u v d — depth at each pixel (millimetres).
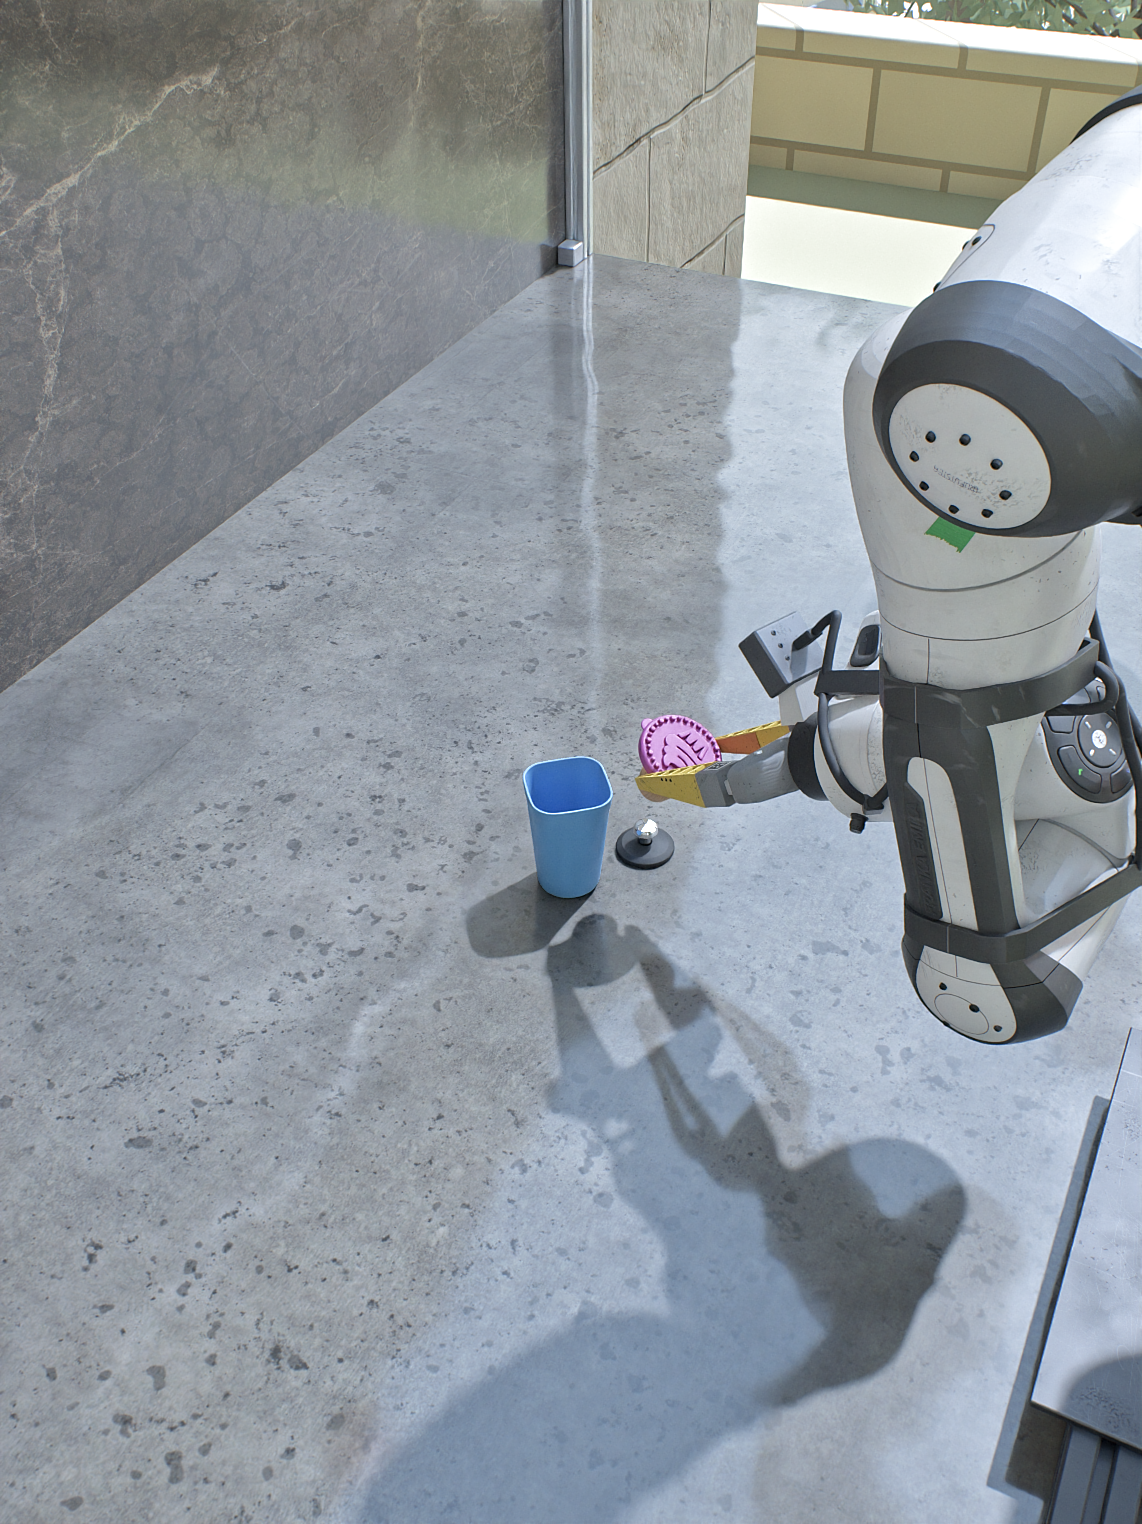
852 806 940
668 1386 892
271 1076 1071
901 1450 861
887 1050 1082
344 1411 883
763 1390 889
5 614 1403
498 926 1182
